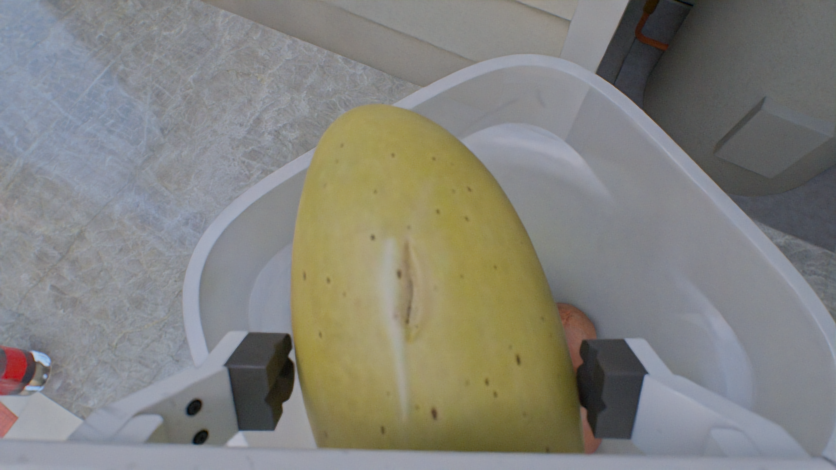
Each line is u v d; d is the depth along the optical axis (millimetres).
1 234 610
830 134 964
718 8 1025
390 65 931
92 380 542
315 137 651
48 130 666
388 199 98
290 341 113
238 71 694
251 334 109
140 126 664
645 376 95
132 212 617
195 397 91
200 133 658
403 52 881
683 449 89
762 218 1296
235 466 60
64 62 710
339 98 673
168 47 714
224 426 98
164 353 551
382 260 95
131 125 665
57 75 701
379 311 93
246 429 103
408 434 90
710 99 1123
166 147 651
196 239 601
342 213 100
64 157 650
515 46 731
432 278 94
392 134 106
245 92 681
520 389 94
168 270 587
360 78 684
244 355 101
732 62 1022
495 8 690
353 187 101
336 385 97
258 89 682
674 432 90
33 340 560
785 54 913
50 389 539
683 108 1217
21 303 576
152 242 601
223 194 623
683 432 89
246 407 100
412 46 857
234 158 642
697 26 1114
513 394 93
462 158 109
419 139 106
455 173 104
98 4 750
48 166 645
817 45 859
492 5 688
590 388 108
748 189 1277
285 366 113
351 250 97
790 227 1285
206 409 94
